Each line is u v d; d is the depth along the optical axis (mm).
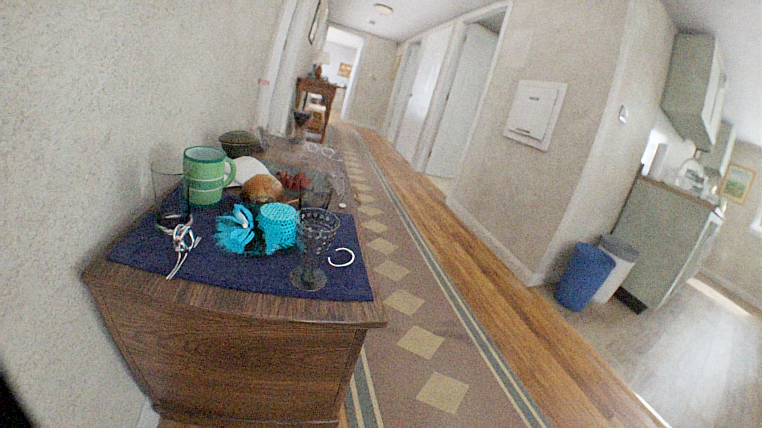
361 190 2157
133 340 229
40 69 107
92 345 179
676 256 1094
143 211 368
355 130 5048
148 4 257
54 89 133
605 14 1132
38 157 123
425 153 3253
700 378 625
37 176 123
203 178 401
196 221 381
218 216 418
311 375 355
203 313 244
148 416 251
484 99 2189
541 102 1539
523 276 1428
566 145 1349
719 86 1132
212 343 275
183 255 298
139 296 208
